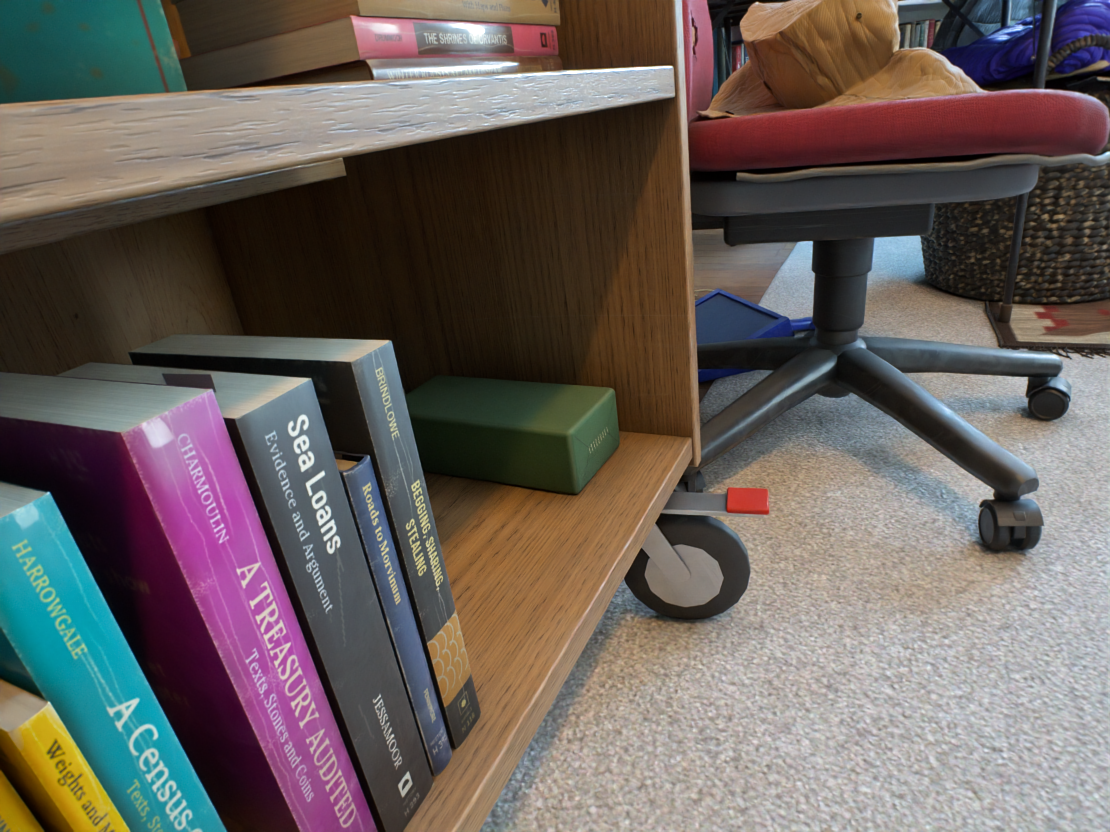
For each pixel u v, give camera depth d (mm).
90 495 212
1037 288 1372
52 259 732
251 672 234
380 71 344
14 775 180
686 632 678
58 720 174
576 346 650
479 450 594
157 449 197
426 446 622
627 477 588
